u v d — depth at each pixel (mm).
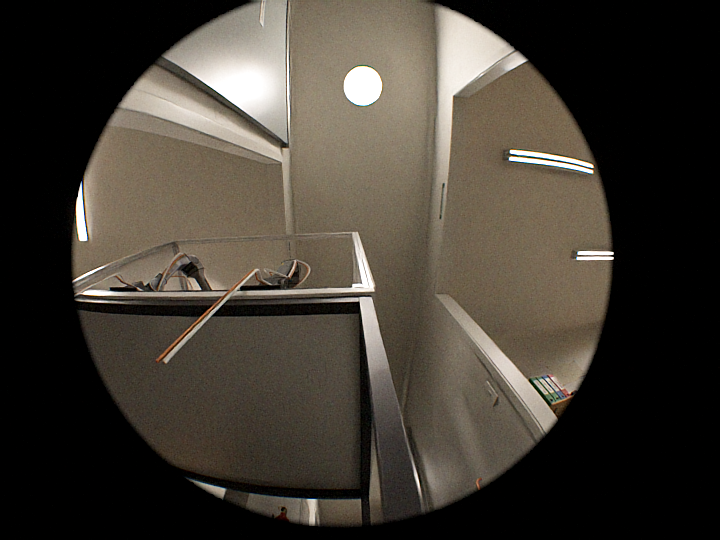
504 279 2486
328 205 2279
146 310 613
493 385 1172
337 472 862
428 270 2246
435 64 1860
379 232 2351
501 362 1181
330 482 887
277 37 1321
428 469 1968
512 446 929
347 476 871
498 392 1122
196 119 676
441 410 1827
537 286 2510
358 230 2347
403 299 2559
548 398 1450
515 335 2666
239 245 2400
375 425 275
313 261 2443
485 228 2328
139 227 2349
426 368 2245
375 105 2021
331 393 729
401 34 1833
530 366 2156
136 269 1187
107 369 738
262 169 2187
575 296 2550
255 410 759
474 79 1291
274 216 1854
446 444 1668
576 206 2239
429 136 2079
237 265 2463
